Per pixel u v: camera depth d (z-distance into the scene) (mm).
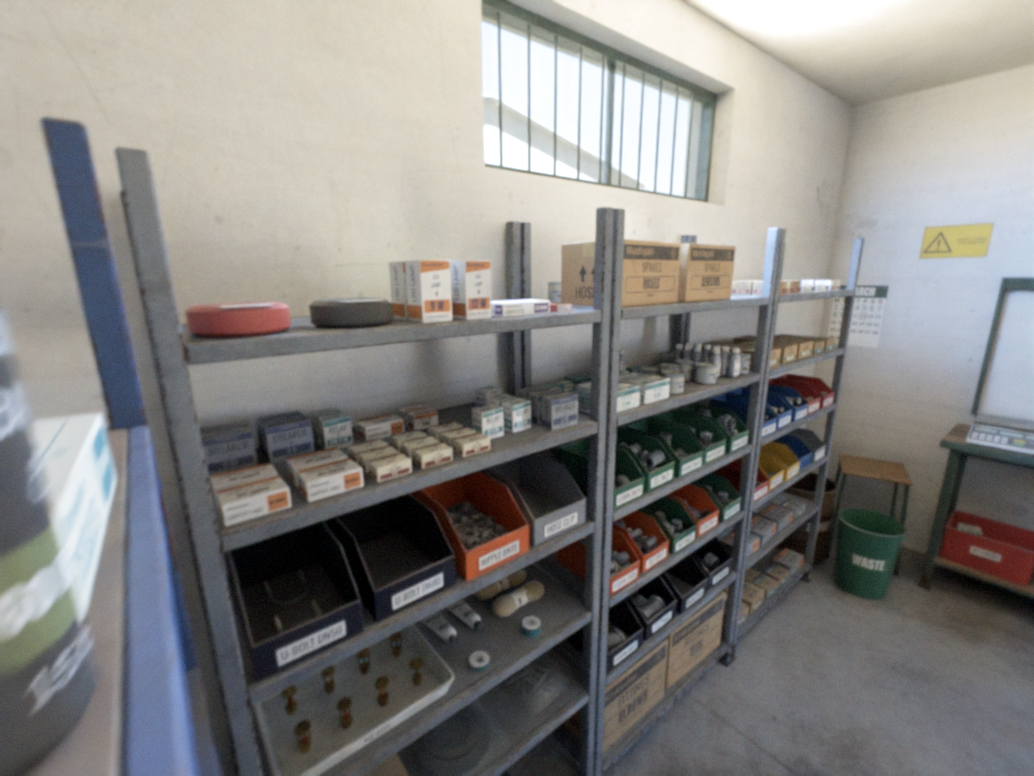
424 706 1091
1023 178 2440
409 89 1191
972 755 1763
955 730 1859
